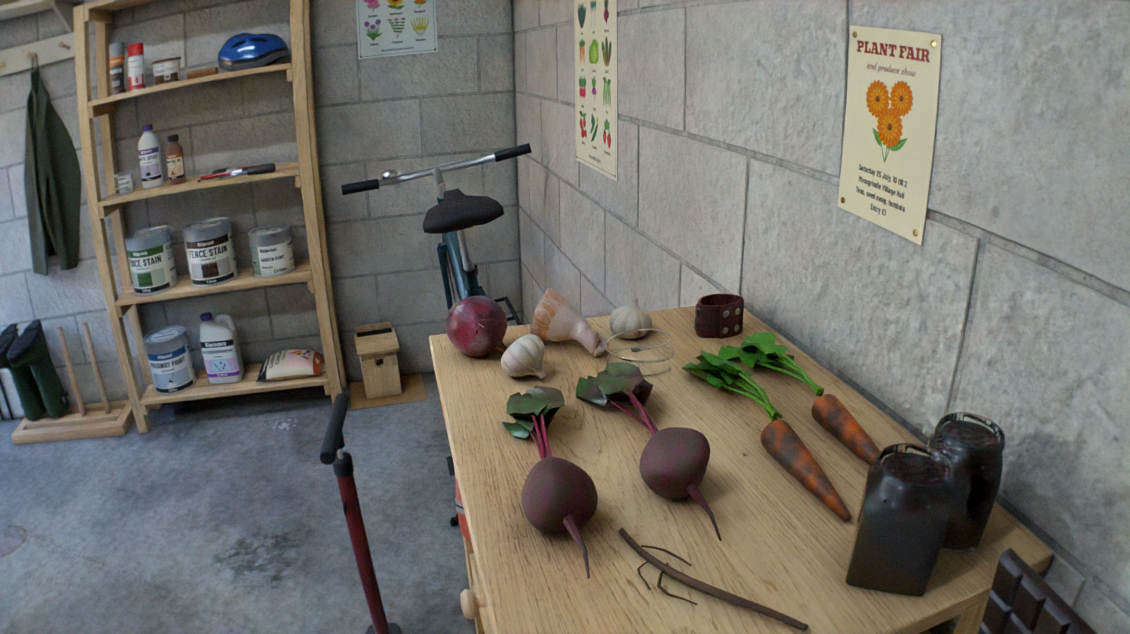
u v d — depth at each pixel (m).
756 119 0.916
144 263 2.176
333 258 2.606
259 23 2.199
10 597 1.434
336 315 2.691
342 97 2.395
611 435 0.691
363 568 1.319
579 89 1.720
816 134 0.784
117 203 2.178
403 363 2.842
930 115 0.587
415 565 1.781
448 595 1.677
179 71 2.058
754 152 0.941
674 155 1.206
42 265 2.170
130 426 2.408
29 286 2.241
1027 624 0.296
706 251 1.130
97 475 2.069
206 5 2.108
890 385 0.707
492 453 0.662
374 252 2.643
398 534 1.903
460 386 0.794
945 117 0.570
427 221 1.373
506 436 0.691
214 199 2.388
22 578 1.514
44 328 2.322
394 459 2.270
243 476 2.141
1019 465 0.524
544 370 0.831
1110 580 0.412
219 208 2.406
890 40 0.619
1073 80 0.412
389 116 2.470
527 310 2.790
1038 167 0.470
